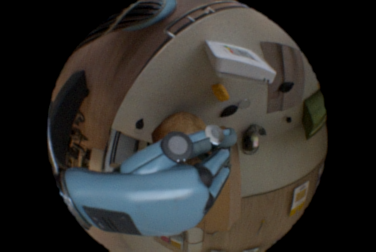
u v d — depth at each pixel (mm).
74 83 531
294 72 92
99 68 761
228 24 71
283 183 258
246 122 274
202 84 177
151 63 136
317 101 75
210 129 95
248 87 171
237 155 327
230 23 68
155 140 230
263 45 83
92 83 917
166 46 113
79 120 1553
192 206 59
